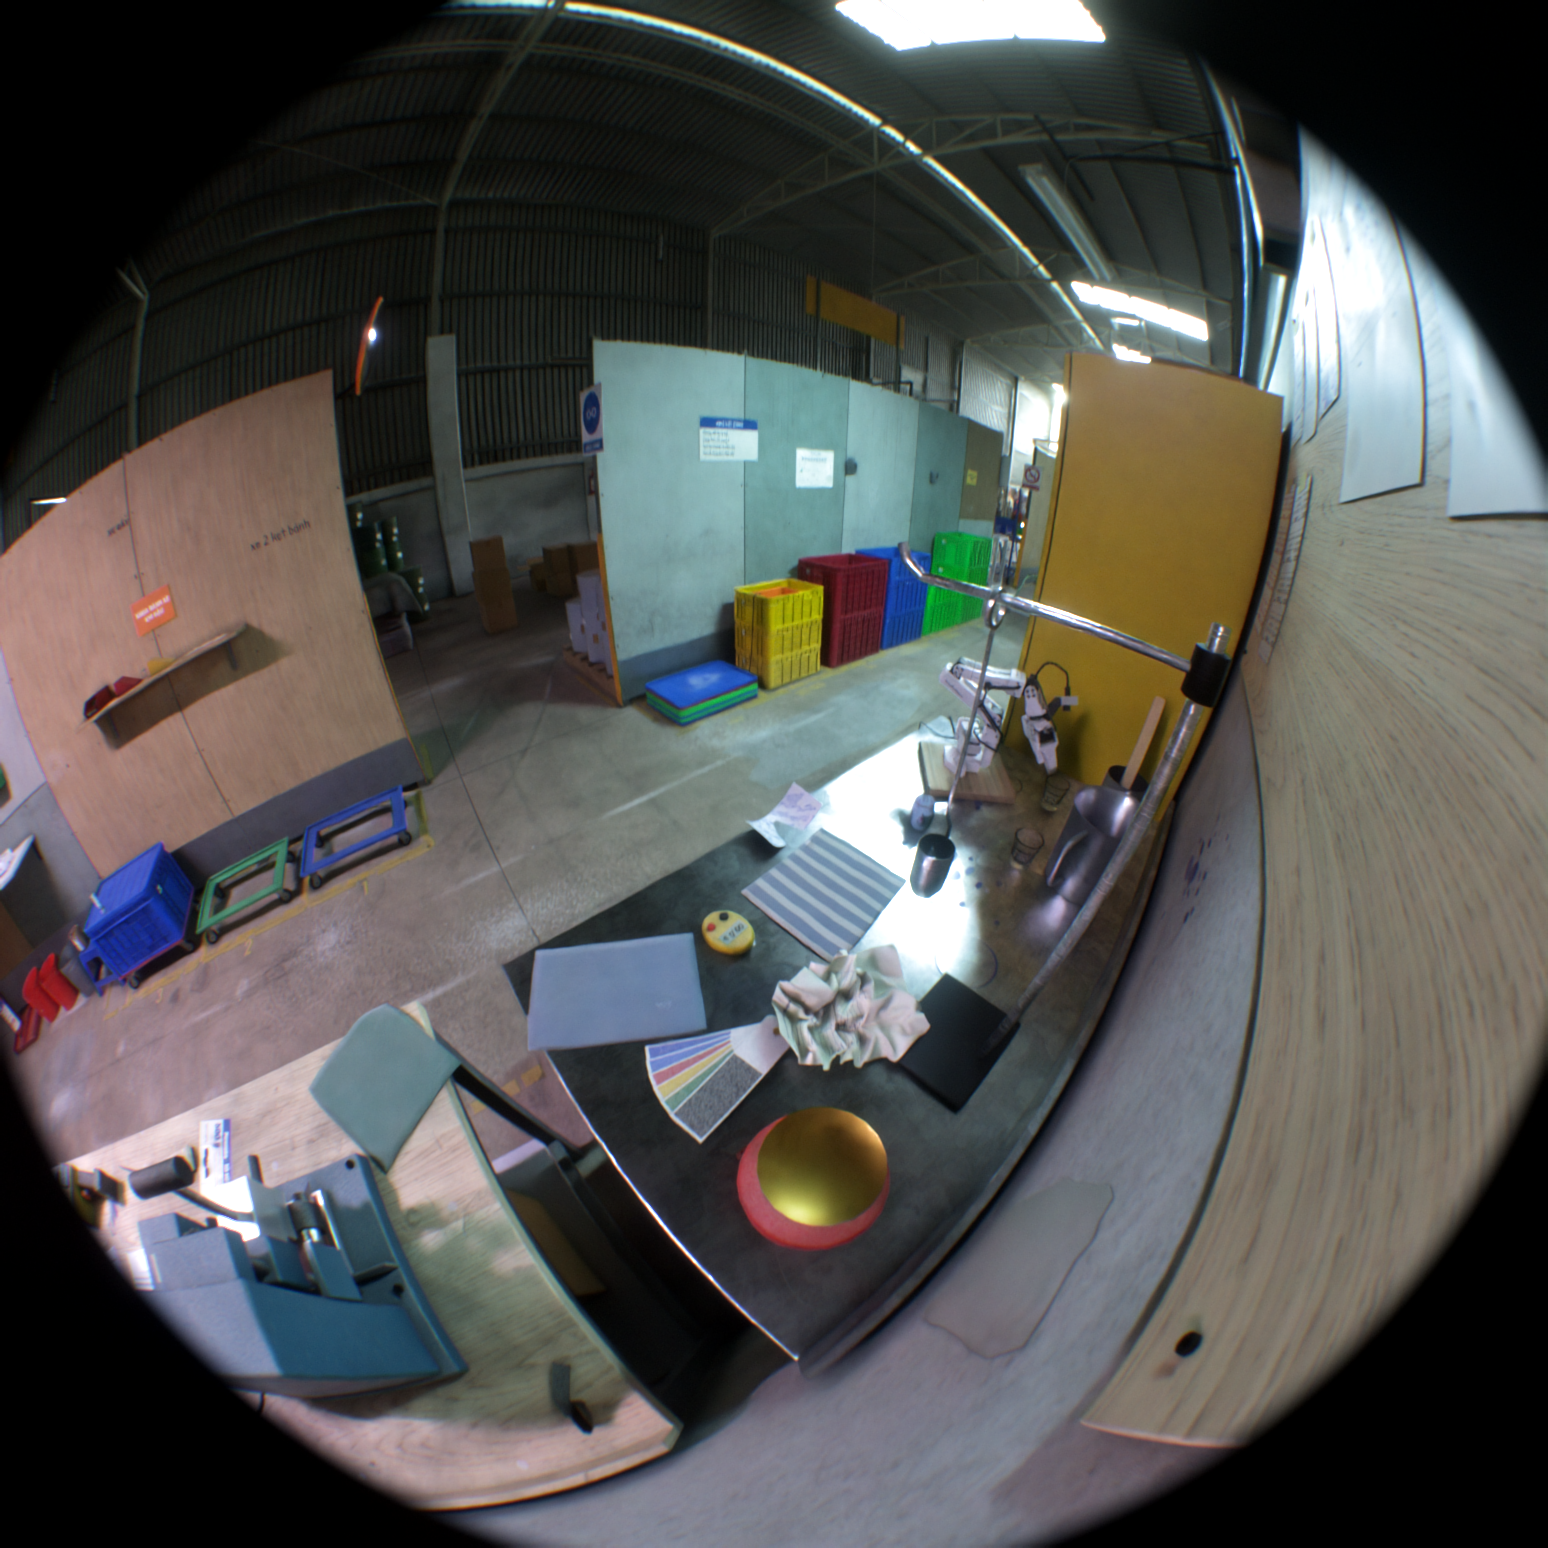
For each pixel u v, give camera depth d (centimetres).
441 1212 29.9
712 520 280.4
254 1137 26.2
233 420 78.4
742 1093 42.8
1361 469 12.0
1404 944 5.2
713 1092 42.8
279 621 137.0
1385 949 6.2
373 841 169.1
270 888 137.4
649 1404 16.4
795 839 77.8
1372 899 8.0
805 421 287.6
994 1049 45.9
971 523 492.9
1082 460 69.6
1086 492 72.1
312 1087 36.4
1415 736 7.4
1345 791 12.8
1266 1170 6.0
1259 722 34.5
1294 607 29.6
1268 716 31.6
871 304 268.2
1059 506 77.5
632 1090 43.3
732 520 290.2
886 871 71.5
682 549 276.3
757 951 59.7
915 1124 40.4
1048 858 73.3
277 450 102.7
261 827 156.9
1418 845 6.0
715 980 55.9
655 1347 44.5
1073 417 66.5
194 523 85.4
